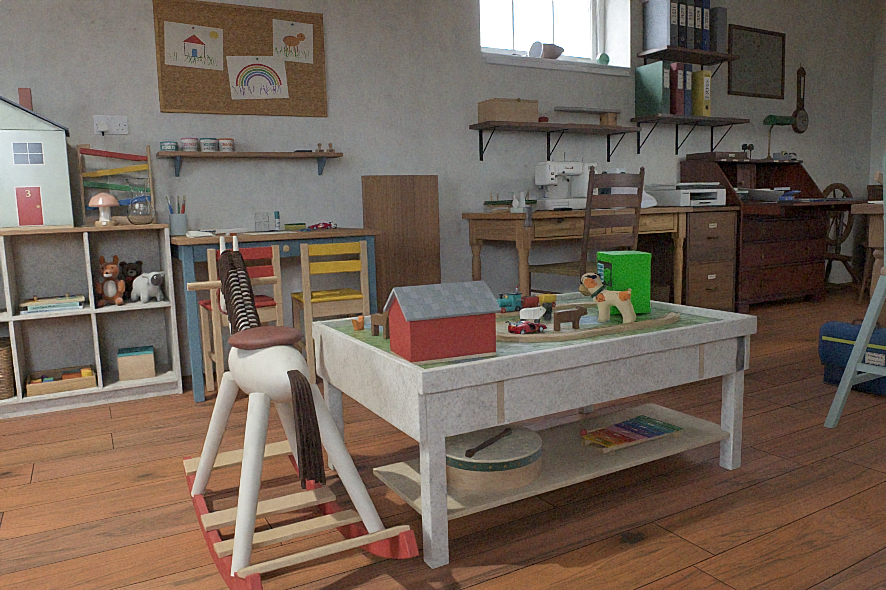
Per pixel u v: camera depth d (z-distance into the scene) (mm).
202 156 3141
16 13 2792
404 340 1545
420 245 3722
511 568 1460
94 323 2754
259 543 1442
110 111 3011
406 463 1784
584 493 1826
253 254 2773
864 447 2075
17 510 1803
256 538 1465
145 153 3102
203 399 2815
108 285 2830
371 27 3574
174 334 2912
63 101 2915
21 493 1915
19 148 2594
